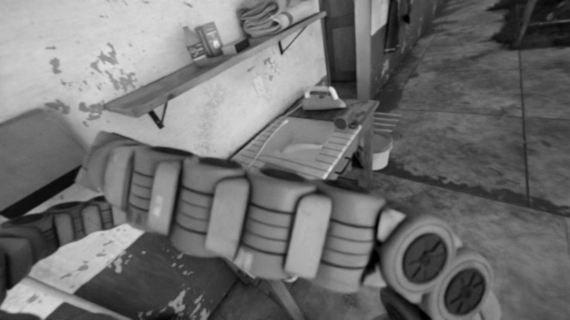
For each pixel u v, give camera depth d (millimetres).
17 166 561
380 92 3138
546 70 2512
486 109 2257
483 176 1667
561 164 1579
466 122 2183
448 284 229
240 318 1343
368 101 1296
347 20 3158
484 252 1280
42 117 569
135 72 786
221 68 751
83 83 685
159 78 853
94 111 721
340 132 1118
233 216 207
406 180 1823
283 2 901
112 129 771
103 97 731
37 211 669
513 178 1591
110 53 720
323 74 1833
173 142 955
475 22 4393
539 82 2375
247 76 1196
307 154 1044
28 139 562
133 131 824
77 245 768
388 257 210
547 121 1923
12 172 557
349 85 3604
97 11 673
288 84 1494
